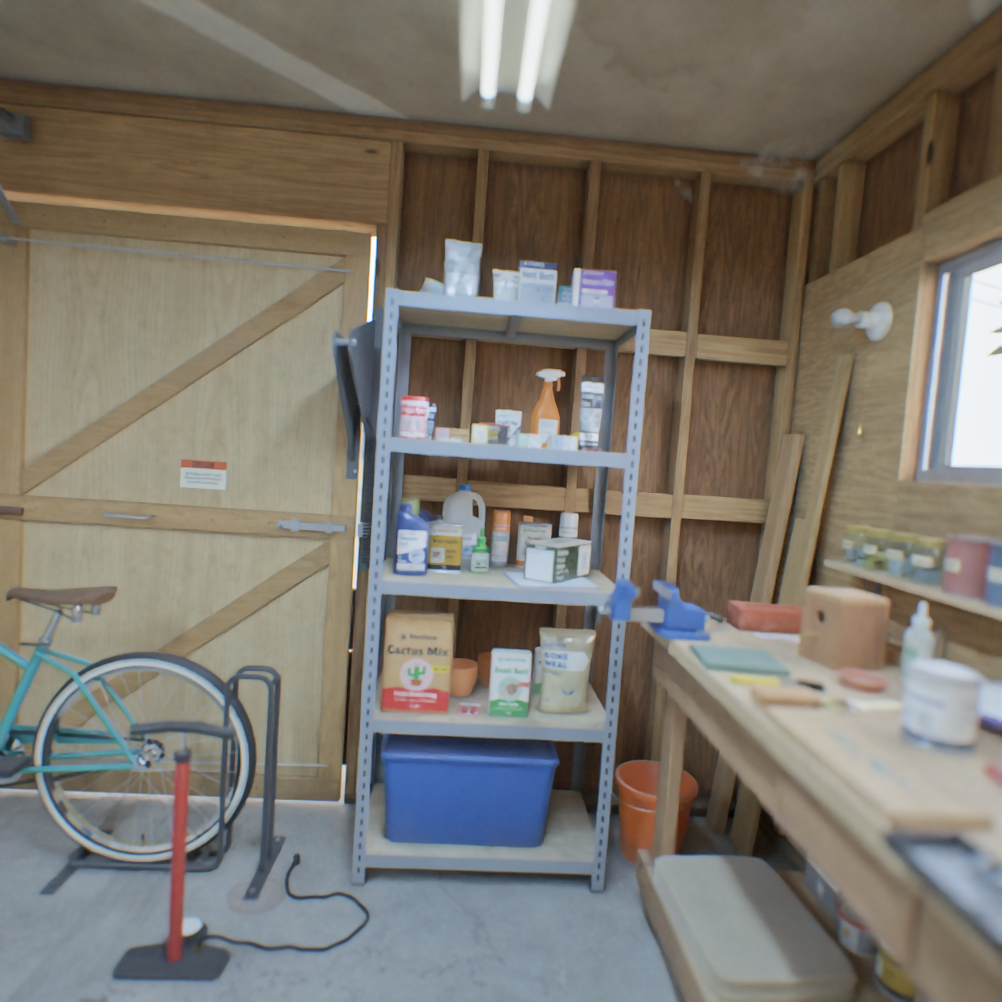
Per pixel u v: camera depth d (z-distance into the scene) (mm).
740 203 2507
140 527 2371
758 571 2465
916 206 1866
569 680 2115
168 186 2301
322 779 2444
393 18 1793
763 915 1623
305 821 2347
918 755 1072
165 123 2287
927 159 1833
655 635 1834
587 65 1943
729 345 2451
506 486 2439
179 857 1647
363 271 2330
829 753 1011
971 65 1701
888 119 2004
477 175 2358
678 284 2514
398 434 2381
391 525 2401
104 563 2372
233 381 2355
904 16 1648
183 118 2289
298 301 2332
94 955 1682
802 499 2363
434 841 2091
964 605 1419
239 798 2041
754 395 2559
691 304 2432
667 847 1893
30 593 1963
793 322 2458
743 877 1768
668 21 1728
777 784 1185
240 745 2037
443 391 2491
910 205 2014
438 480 2423
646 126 2265
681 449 2466
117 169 2288
